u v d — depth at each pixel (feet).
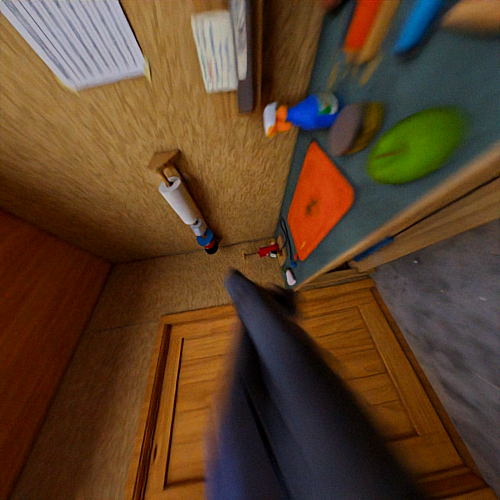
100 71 1.047
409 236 2.000
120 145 1.502
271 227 3.548
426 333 2.229
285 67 1.198
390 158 0.530
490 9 0.338
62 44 0.921
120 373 2.605
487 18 0.345
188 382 2.665
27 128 1.254
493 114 0.380
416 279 2.296
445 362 2.022
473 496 1.657
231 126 1.524
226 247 3.959
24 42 0.895
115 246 3.181
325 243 1.358
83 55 0.974
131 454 2.068
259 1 0.706
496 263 1.498
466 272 1.728
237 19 0.679
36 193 1.799
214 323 3.123
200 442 2.251
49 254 2.460
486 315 1.603
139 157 1.641
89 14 0.851
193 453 2.193
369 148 0.776
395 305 2.702
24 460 2.076
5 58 0.932
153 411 2.366
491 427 1.640
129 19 0.895
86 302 3.131
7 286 1.958
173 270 3.693
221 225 3.134
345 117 0.741
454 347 1.909
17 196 1.789
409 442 2.049
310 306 3.167
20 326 2.081
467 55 0.411
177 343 2.962
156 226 2.800
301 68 1.217
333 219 1.159
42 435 2.222
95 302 3.355
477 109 0.406
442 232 1.641
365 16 0.598
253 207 2.773
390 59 0.616
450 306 1.910
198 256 3.868
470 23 0.375
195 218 2.174
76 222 2.356
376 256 2.584
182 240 3.420
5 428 1.902
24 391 2.103
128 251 3.465
